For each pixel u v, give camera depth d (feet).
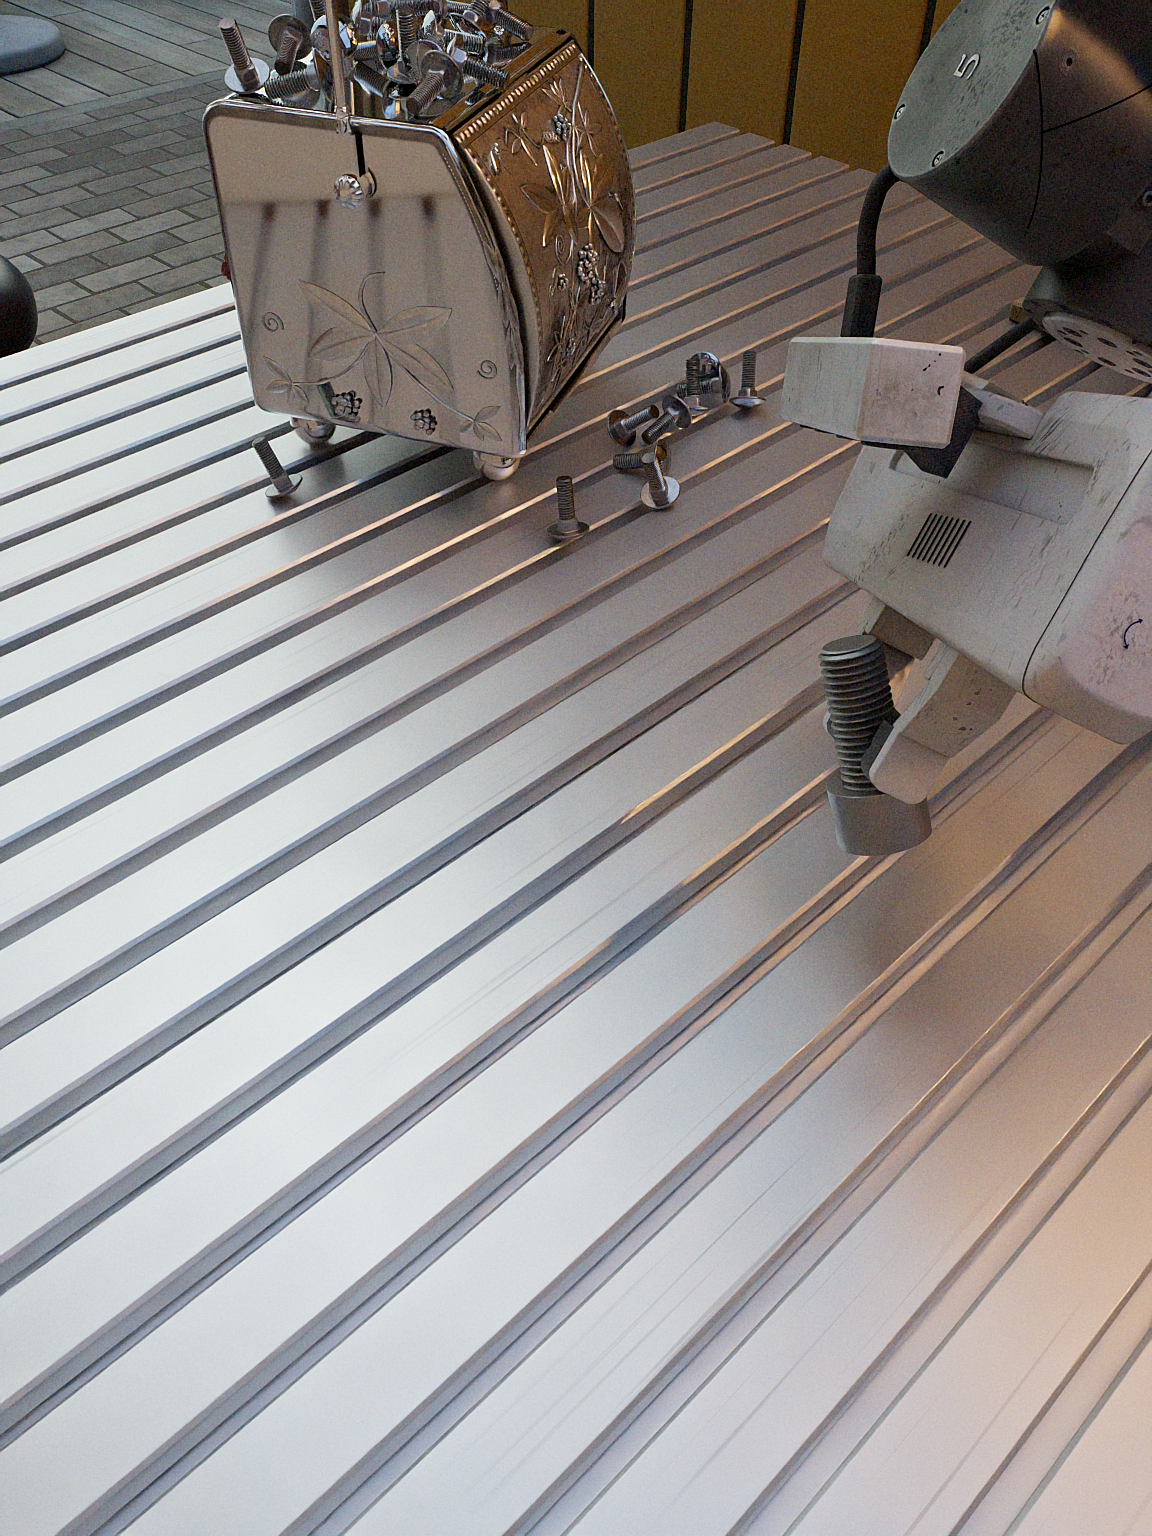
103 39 14.148
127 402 2.323
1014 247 1.122
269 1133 1.262
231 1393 1.088
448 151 1.736
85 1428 1.064
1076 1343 1.121
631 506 2.090
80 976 1.402
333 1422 1.069
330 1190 1.223
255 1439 1.059
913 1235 1.191
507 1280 1.157
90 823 1.563
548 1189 1.221
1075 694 0.961
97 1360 1.142
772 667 1.791
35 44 13.277
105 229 10.288
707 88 4.721
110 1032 1.345
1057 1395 1.093
